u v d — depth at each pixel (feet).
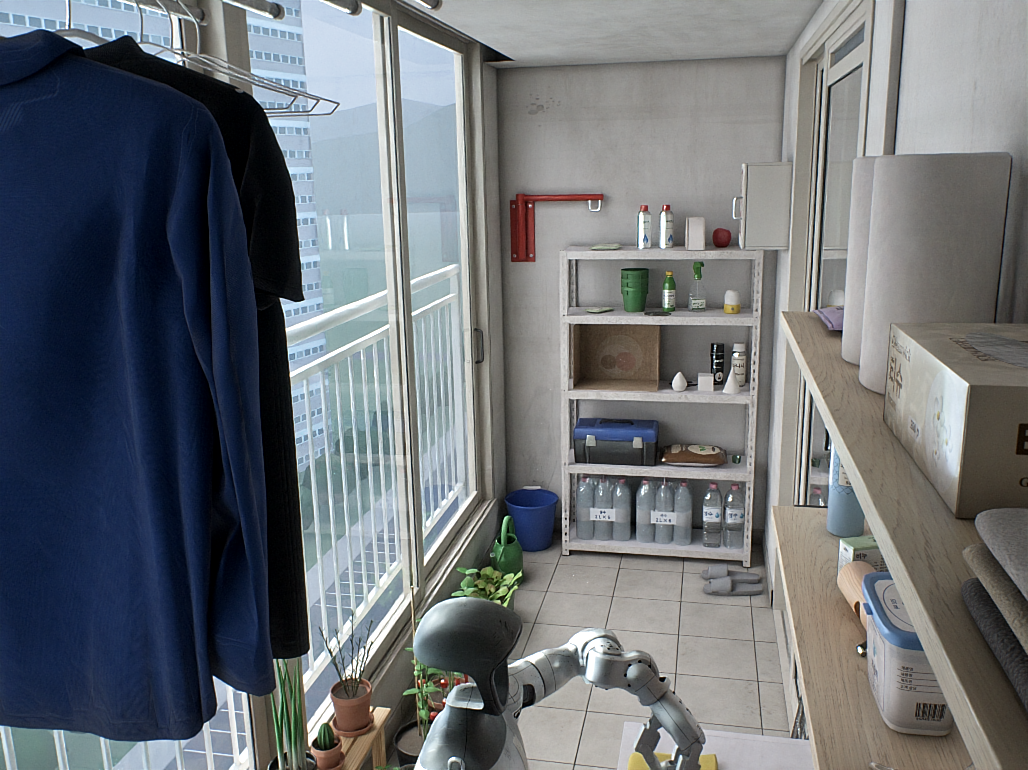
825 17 8.675
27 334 3.011
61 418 3.144
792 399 12.073
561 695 10.859
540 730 10.190
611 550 14.595
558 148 14.227
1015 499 1.866
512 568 13.583
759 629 12.296
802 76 11.124
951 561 1.698
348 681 7.854
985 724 1.206
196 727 3.285
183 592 3.162
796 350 3.776
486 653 3.680
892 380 2.517
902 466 2.233
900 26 5.054
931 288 2.749
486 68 13.493
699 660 11.558
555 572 14.173
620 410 15.021
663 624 12.488
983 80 3.538
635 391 14.001
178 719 3.273
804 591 3.888
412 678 10.806
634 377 14.748
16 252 2.942
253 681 3.174
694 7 9.067
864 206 3.218
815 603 3.780
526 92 14.126
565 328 13.882
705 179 13.885
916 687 2.831
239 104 3.132
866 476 2.168
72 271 2.943
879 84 5.753
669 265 14.301
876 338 2.909
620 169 14.109
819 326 4.173
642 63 13.678
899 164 2.745
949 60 4.058
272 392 3.390
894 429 2.481
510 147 14.376
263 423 3.389
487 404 14.361
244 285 2.885
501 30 10.276
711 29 10.557
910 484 2.107
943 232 2.705
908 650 2.783
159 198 2.838
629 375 14.757
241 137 3.176
